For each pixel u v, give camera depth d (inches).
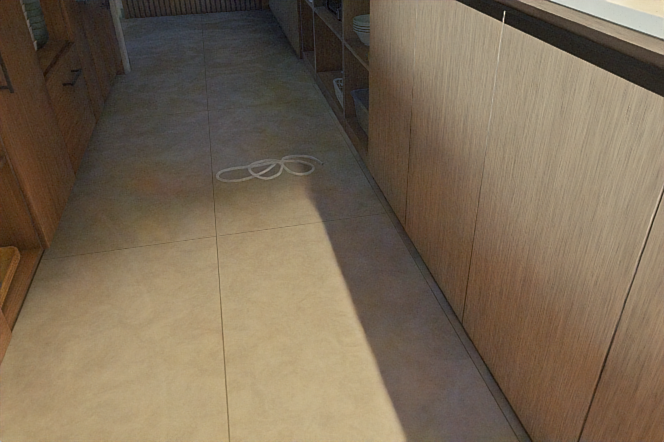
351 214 76.87
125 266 68.01
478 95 44.74
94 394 51.30
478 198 47.32
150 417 48.93
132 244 72.06
